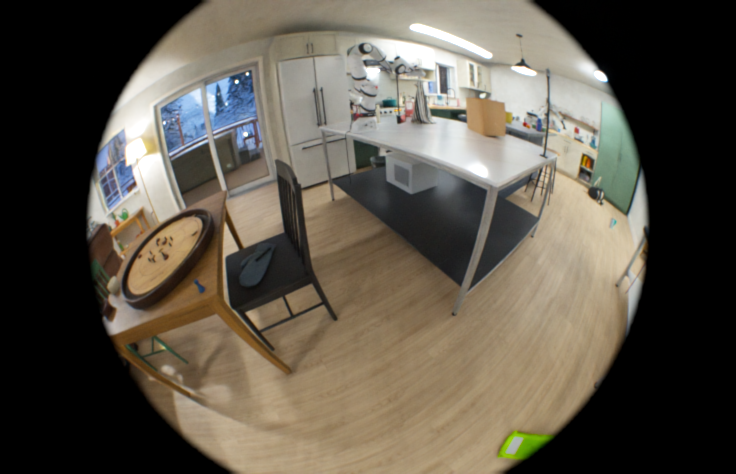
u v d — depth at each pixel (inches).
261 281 34.73
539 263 53.16
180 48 32.87
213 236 27.60
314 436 23.32
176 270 18.73
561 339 30.18
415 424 25.14
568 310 35.92
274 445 19.76
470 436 19.87
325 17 63.96
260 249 40.50
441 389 30.77
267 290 33.00
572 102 89.08
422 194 75.89
